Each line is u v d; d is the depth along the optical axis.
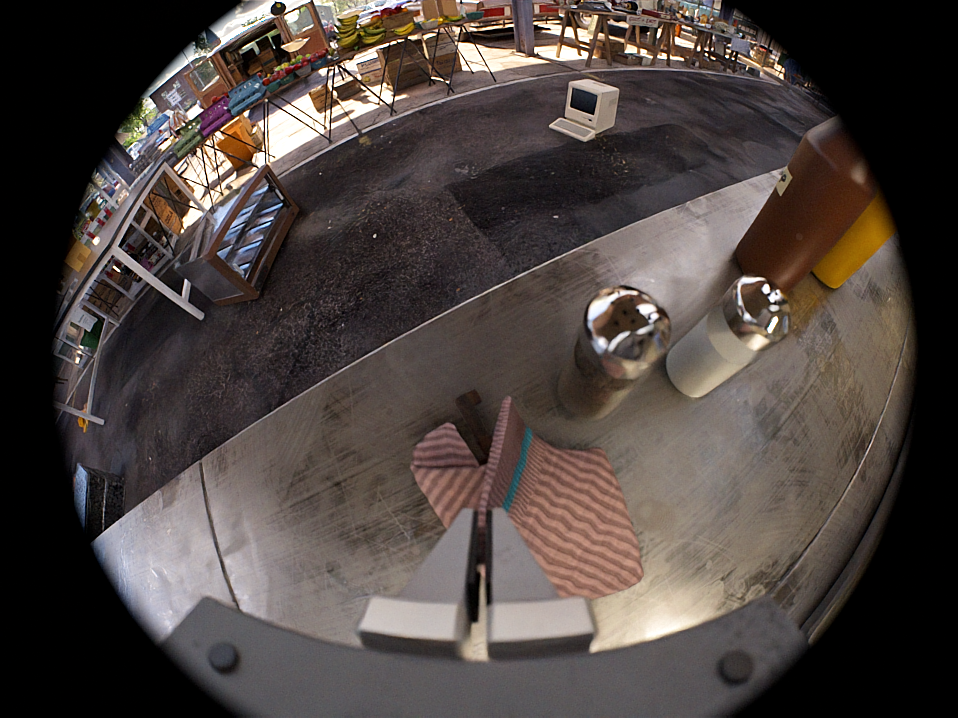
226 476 0.176
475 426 0.164
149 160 1.352
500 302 0.203
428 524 0.154
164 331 1.617
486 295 0.206
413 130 2.065
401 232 1.539
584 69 2.494
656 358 0.093
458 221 1.517
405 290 1.375
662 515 0.140
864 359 0.144
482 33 3.318
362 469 0.170
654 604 0.120
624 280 0.199
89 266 0.763
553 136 1.800
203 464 0.181
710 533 0.130
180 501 0.170
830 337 0.159
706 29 2.013
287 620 0.132
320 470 0.172
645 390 0.168
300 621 0.132
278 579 0.144
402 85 2.600
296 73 1.662
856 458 0.119
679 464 0.149
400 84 2.578
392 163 1.868
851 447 0.124
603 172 1.585
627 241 0.213
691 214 0.220
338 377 0.196
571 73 2.426
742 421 0.151
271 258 1.567
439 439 0.157
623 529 0.127
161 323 1.667
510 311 0.199
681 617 0.114
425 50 2.383
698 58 2.746
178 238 2.177
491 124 1.954
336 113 2.642
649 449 0.155
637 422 0.162
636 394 0.168
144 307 1.849
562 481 0.137
